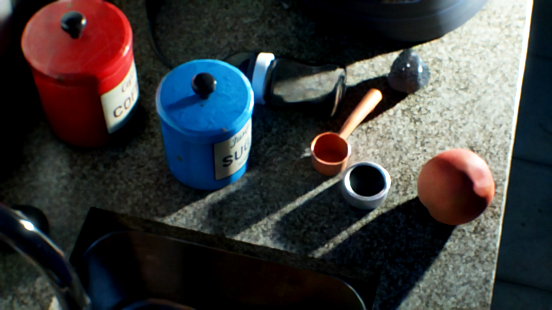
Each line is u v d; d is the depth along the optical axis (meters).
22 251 0.525
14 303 0.915
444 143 1.058
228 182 0.999
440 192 0.955
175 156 0.961
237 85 0.938
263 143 1.037
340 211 1.001
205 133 0.907
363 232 0.990
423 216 1.007
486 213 1.015
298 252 0.972
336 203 1.006
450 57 1.124
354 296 0.994
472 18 1.160
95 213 0.990
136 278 1.078
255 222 0.985
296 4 1.146
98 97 0.943
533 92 2.234
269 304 1.075
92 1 0.953
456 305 0.956
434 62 1.118
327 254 0.973
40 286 0.927
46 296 0.922
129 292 1.097
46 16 0.938
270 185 1.010
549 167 2.126
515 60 1.131
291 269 1.002
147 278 1.081
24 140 1.013
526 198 2.078
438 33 1.128
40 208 0.972
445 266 0.978
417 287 0.963
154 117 1.043
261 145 1.036
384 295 0.955
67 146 1.014
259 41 1.111
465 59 1.124
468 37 1.143
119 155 1.013
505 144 1.065
